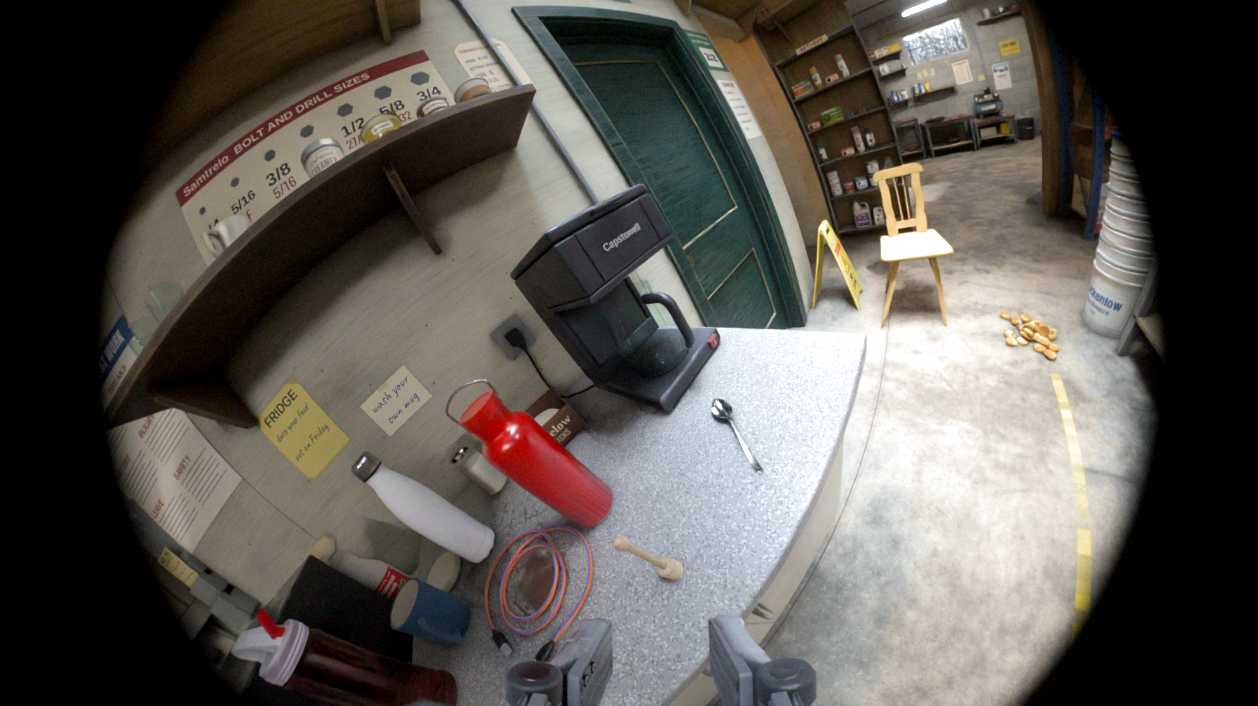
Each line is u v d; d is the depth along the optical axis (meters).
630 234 0.355
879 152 1.487
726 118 1.064
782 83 1.621
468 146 0.419
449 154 0.399
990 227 0.971
